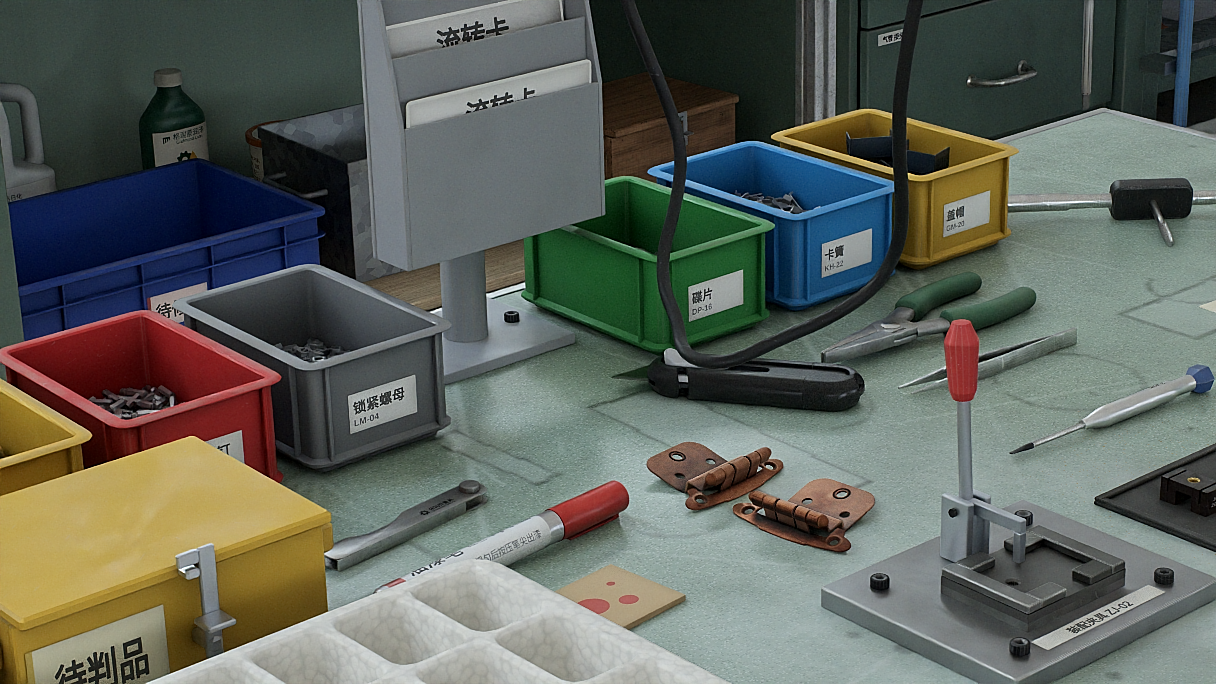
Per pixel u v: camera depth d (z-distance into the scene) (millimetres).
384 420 1201
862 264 1399
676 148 1230
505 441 1223
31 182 3137
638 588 1064
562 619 954
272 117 3582
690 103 3399
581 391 1281
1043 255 1460
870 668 998
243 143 3561
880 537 1111
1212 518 1116
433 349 1208
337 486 1178
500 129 1268
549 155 1294
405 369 1202
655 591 1060
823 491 1145
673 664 914
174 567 954
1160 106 4425
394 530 1116
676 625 1037
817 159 1449
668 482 1165
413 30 1246
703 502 1150
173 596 967
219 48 3493
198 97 3492
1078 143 1670
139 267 2800
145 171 3105
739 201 1379
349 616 959
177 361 1218
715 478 1142
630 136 3318
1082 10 3655
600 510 1117
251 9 3510
